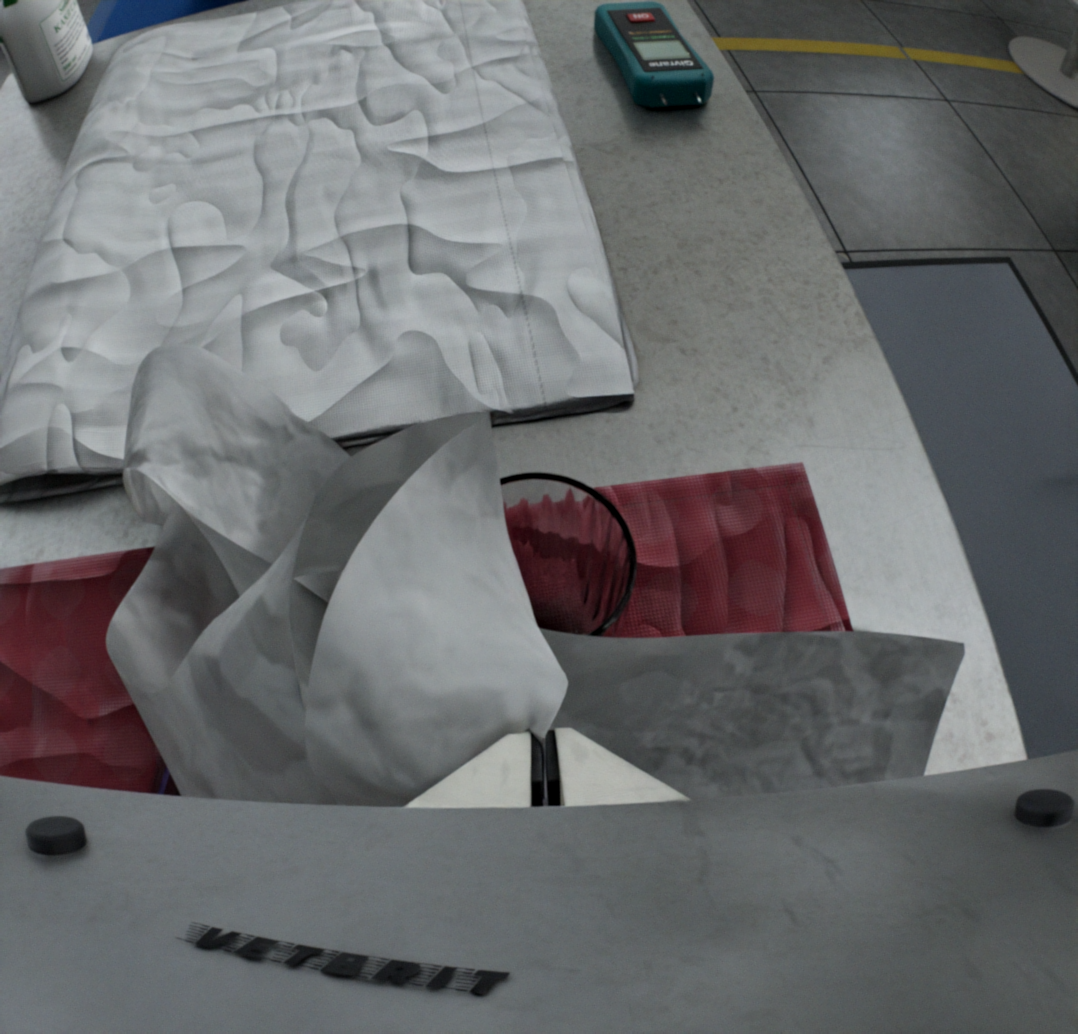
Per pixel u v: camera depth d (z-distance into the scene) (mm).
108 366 434
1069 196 1794
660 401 433
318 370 435
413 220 485
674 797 120
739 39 2049
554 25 608
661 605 382
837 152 1813
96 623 378
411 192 497
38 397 409
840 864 63
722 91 563
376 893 62
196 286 467
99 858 64
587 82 566
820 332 455
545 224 480
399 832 75
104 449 412
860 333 455
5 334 470
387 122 533
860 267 1628
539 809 81
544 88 554
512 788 128
